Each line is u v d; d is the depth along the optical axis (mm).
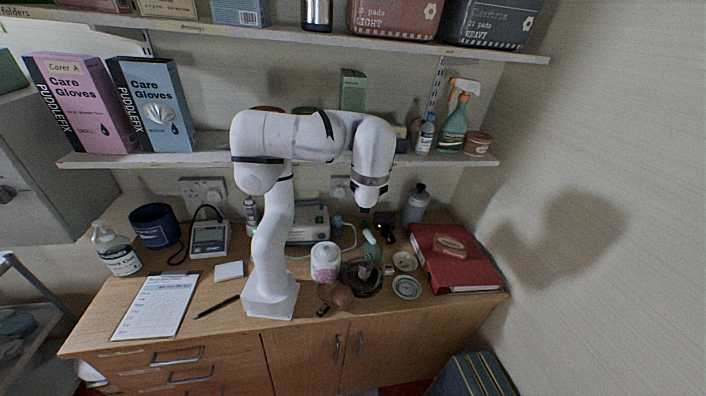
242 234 1000
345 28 741
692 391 488
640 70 542
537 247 795
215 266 852
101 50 673
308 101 844
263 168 488
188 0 520
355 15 584
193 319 719
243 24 533
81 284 1139
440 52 611
